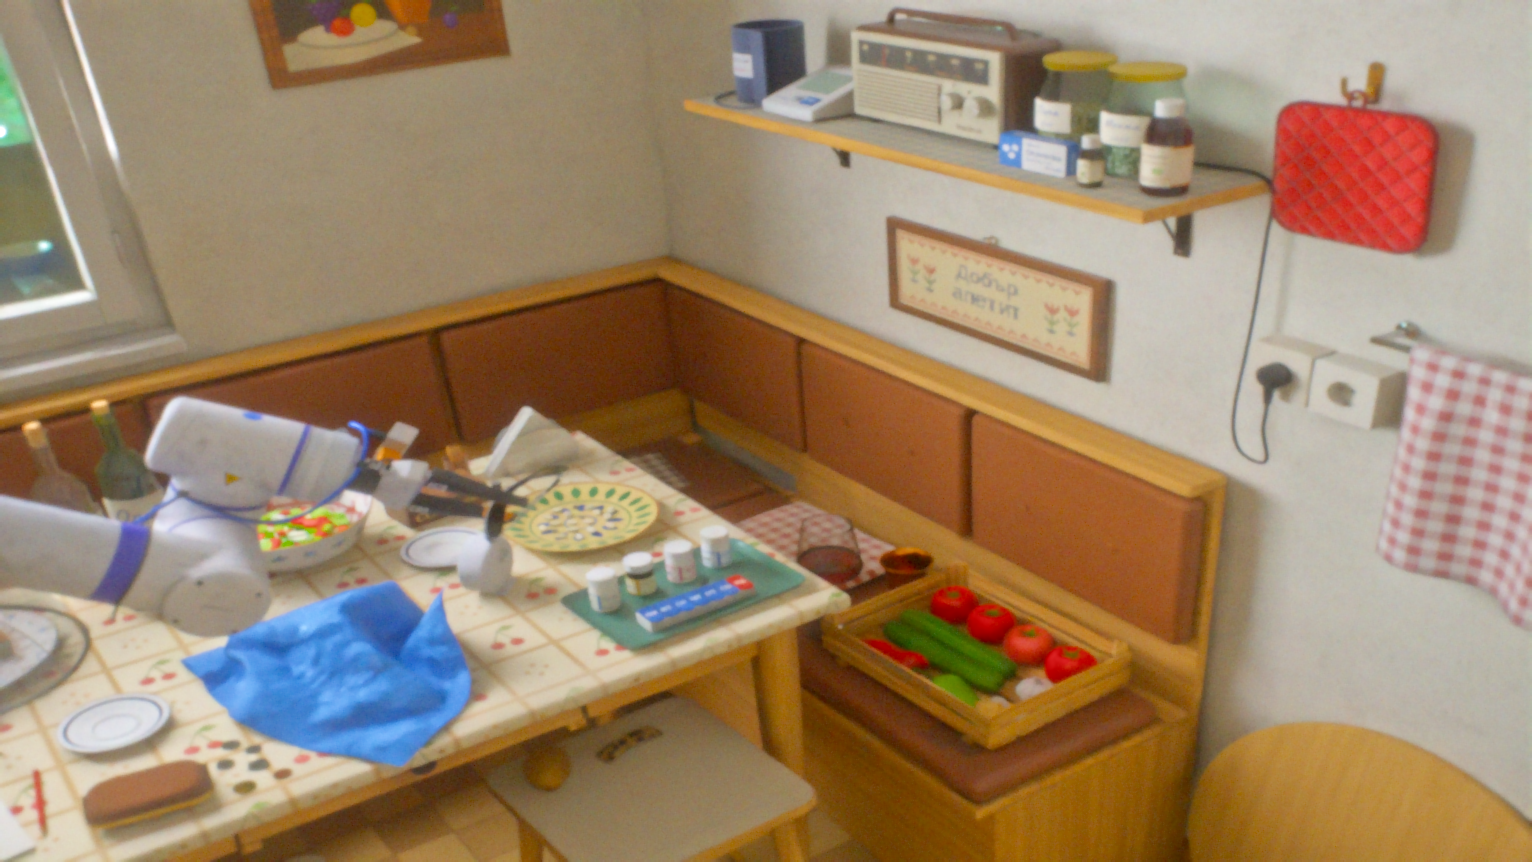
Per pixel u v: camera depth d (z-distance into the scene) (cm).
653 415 303.1
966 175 180.3
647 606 189.2
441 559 203.0
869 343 239.3
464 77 254.1
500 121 261.2
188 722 171.1
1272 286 174.8
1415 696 181.5
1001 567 235.3
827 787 235.3
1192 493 187.2
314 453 157.4
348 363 257.5
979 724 196.8
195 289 245.5
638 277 280.8
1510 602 156.5
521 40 256.6
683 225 284.3
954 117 189.4
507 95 259.7
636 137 277.1
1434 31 146.2
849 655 217.1
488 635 185.3
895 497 245.5
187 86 230.8
